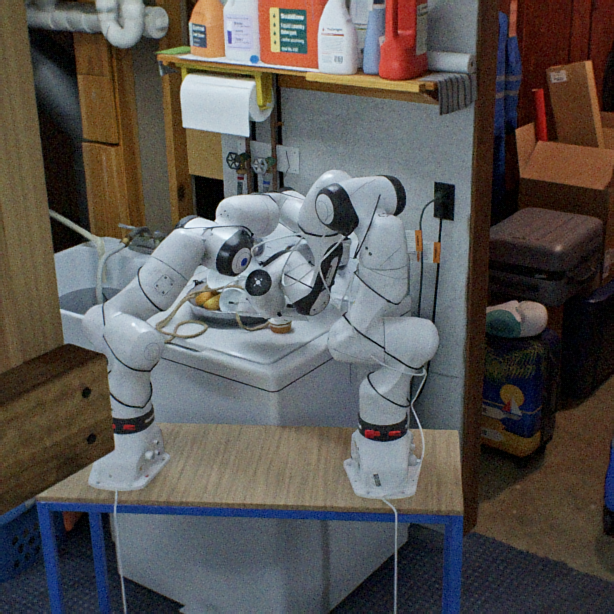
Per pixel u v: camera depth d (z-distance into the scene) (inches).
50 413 27.38
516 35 190.35
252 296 107.01
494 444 161.71
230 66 131.67
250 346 117.03
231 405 115.77
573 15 189.90
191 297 124.12
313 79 123.29
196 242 102.09
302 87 135.87
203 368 116.52
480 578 137.12
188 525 126.67
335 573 129.56
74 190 202.11
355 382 124.08
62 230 207.88
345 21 119.44
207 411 118.35
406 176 131.87
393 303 95.68
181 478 102.49
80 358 28.36
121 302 101.16
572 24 190.52
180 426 112.06
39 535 148.13
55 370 27.71
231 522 121.91
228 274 104.37
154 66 156.05
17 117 26.50
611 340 185.92
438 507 96.92
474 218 128.42
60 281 153.19
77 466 28.56
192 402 119.34
